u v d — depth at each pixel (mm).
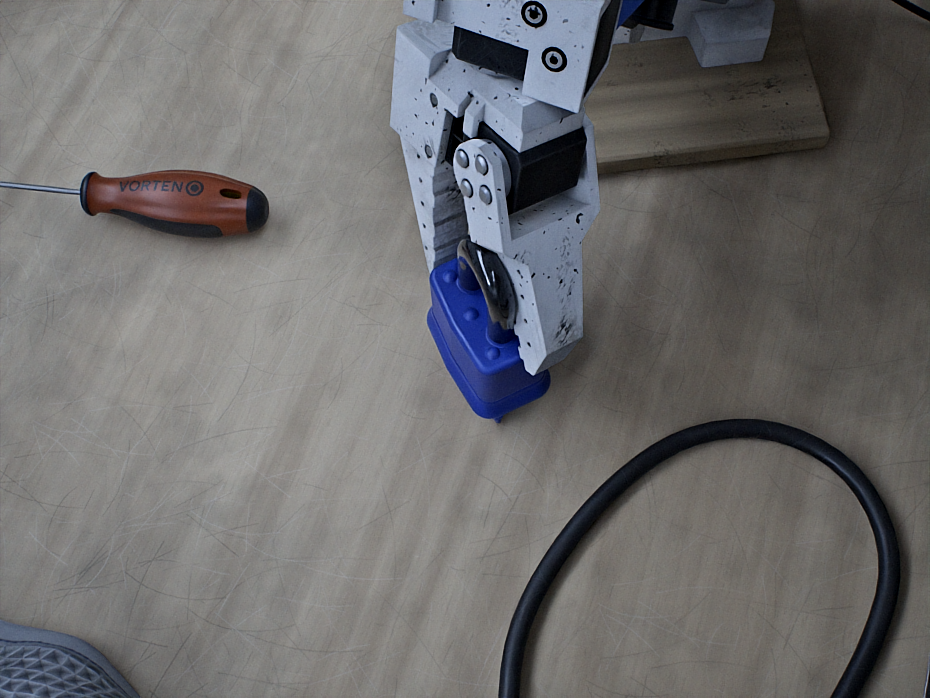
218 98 531
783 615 430
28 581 441
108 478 457
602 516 447
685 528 444
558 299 400
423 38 379
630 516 447
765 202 503
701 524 445
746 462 455
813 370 470
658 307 483
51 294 491
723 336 477
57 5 554
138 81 535
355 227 502
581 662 425
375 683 423
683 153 502
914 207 501
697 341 477
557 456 457
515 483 453
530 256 385
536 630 430
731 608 432
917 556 439
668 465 455
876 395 466
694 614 431
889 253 492
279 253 497
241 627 432
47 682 395
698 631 428
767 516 446
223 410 468
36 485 456
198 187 481
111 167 516
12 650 417
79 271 495
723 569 438
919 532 442
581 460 456
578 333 411
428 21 351
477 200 377
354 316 484
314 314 485
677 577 437
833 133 517
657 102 511
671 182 508
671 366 472
